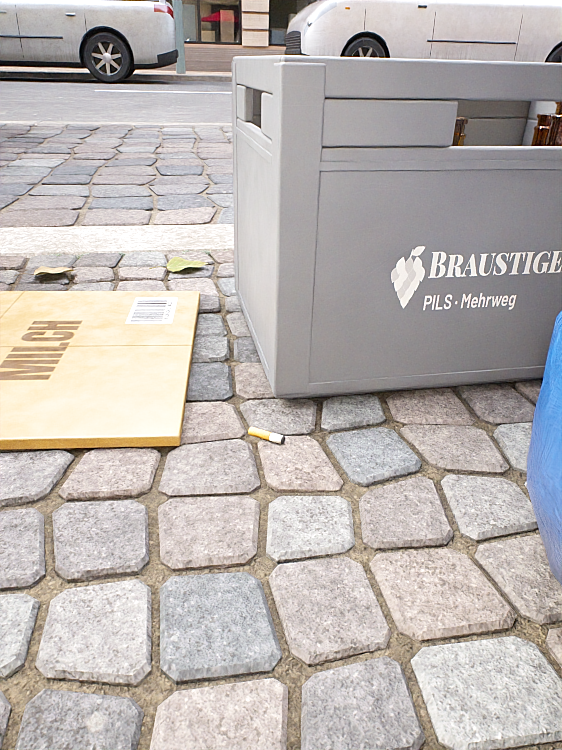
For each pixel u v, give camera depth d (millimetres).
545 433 313
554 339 322
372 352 557
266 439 513
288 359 541
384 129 461
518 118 770
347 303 527
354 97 446
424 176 485
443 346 570
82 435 495
